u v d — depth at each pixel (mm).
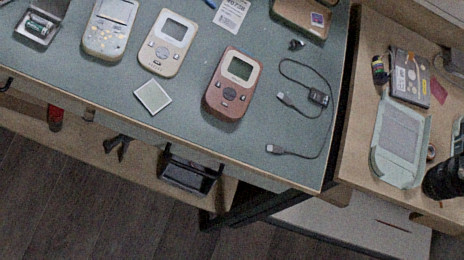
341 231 1321
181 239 1540
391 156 911
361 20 1075
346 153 917
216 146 910
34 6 1015
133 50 996
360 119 954
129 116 932
